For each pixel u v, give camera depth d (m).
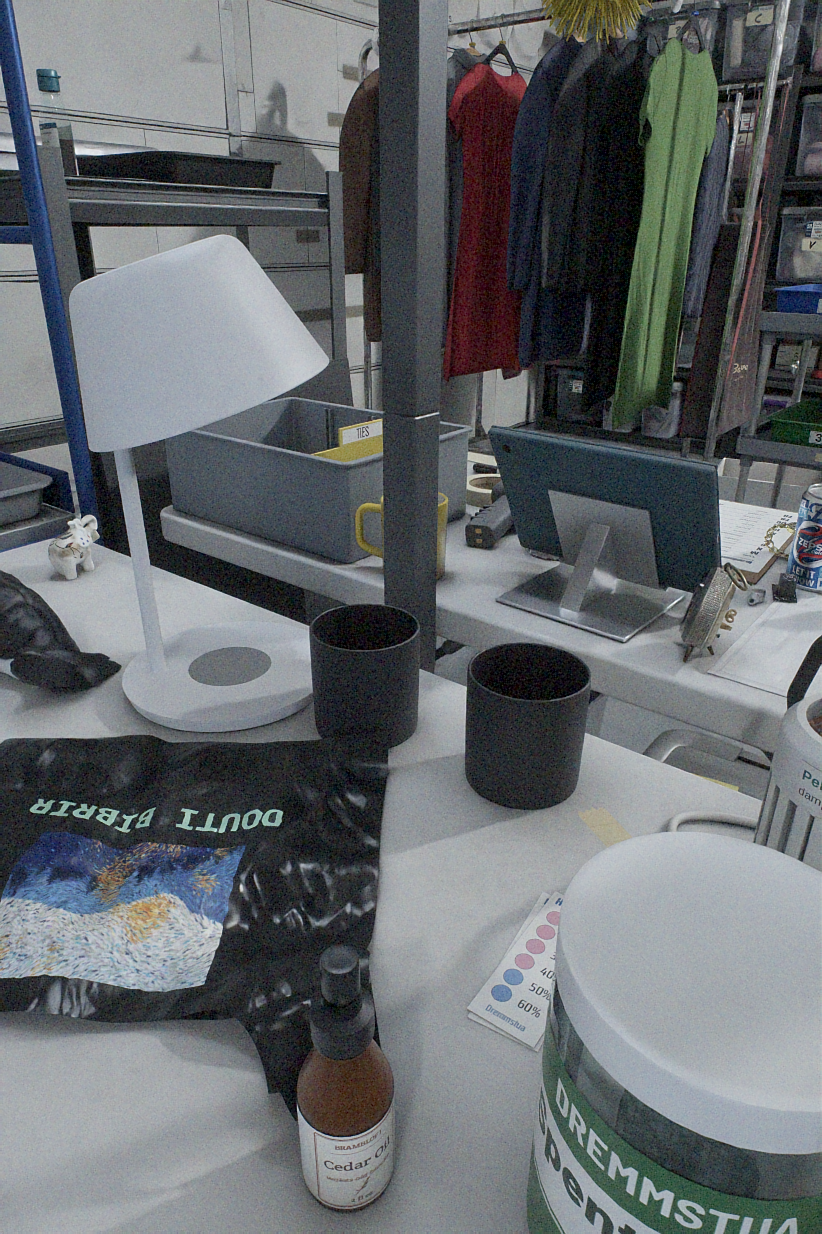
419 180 0.650
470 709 0.580
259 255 3.256
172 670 0.732
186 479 1.161
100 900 0.488
